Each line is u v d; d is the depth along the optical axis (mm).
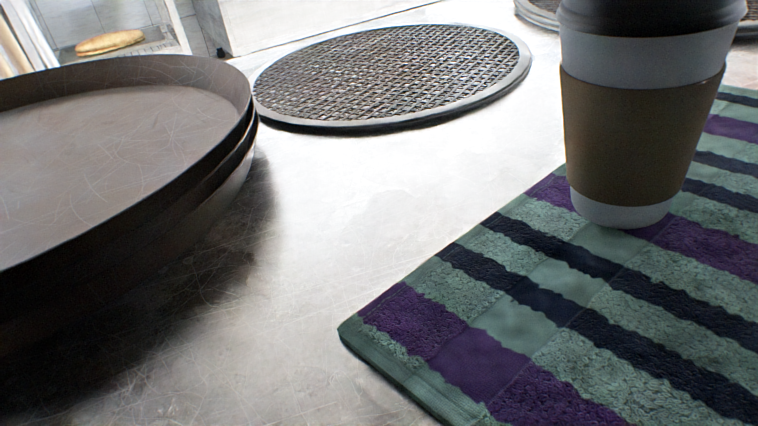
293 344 215
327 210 295
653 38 179
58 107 442
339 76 466
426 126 367
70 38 2225
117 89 462
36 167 343
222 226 296
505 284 221
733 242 223
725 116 314
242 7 1863
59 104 449
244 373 205
